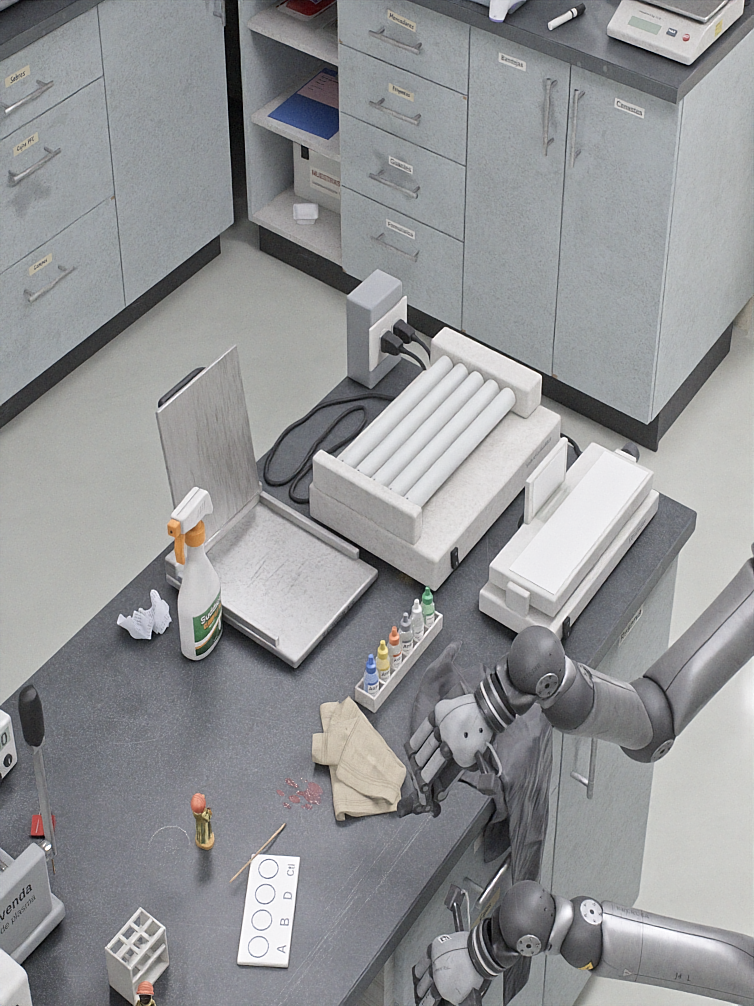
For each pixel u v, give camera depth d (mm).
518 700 2005
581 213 4042
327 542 2556
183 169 4593
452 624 2464
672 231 3924
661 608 2717
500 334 4387
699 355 4367
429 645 2433
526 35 3900
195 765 2265
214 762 2269
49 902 2040
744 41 3962
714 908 3265
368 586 2504
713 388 4495
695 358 4346
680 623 3841
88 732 2308
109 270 4447
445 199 4316
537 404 2731
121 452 4288
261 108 4745
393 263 4540
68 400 4448
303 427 2805
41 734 1924
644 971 2004
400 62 4222
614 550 2520
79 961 2038
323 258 4818
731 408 4431
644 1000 3114
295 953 2047
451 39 4083
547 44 3871
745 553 4015
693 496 4169
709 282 4262
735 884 3307
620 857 2949
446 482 2598
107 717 2328
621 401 4208
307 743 2295
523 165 4099
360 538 2563
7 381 4229
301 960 2040
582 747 2576
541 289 4228
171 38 4384
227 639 2440
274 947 2046
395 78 4256
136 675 2387
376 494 2496
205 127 4622
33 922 2024
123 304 4541
